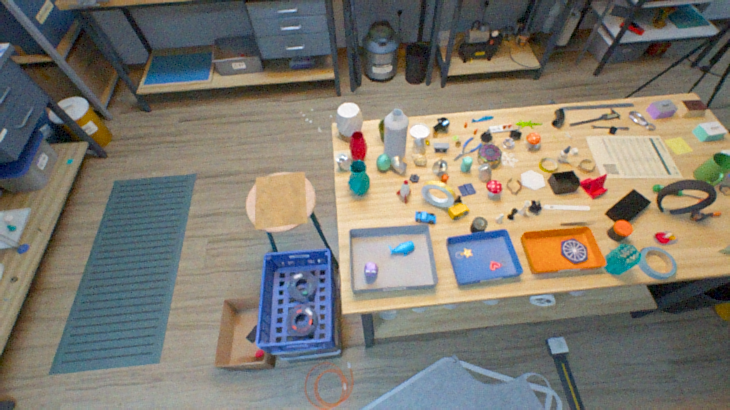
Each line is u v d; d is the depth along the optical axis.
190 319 1.977
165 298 2.037
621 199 1.250
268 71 2.768
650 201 1.244
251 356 1.863
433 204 1.285
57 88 2.584
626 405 1.722
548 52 2.722
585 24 3.189
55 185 2.243
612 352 1.847
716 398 1.730
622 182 1.322
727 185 1.306
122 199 2.400
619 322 1.925
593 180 1.249
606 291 1.794
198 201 2.386
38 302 2.044
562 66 3.037
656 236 1.191
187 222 2.303
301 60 2.754
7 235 2.058
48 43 2.263
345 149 1.431
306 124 2.738
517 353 1.853
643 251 1.150
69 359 1.875
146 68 2.816
